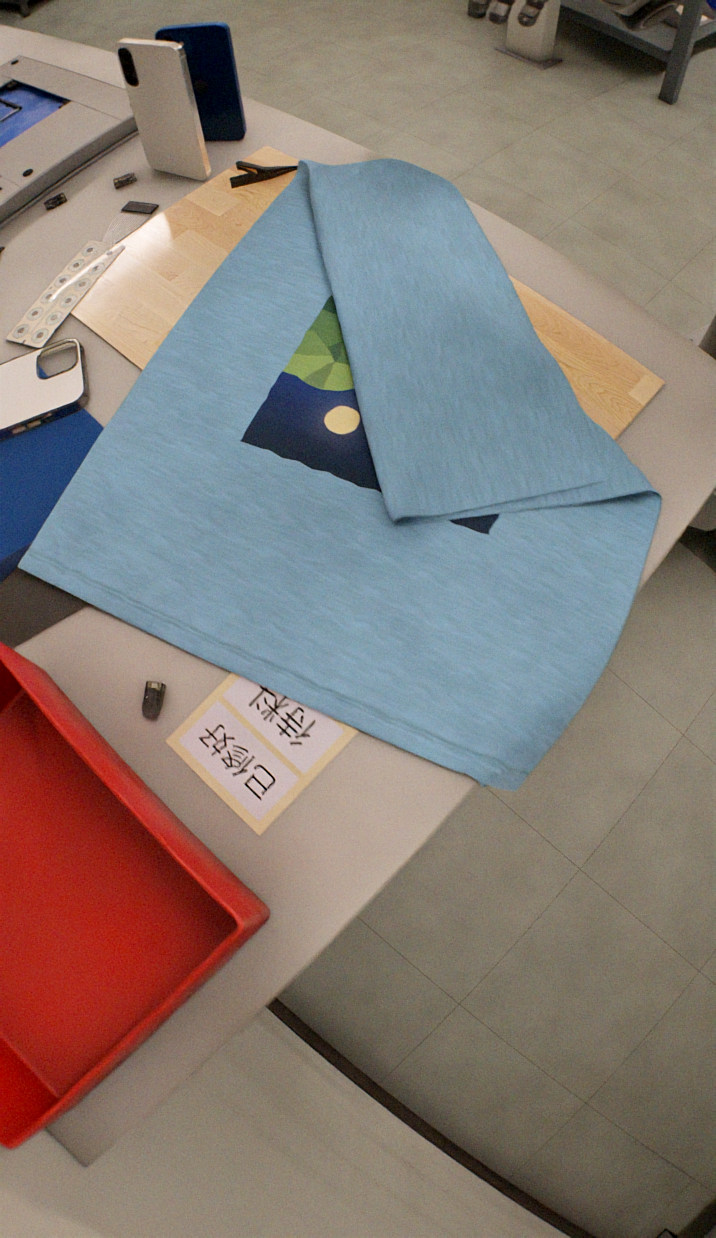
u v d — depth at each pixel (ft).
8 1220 0.868
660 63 6.328
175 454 1.665
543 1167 3.296
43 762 1.450
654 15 2.128
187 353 1.747
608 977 3.645
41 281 1.884
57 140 1.999
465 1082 3.489
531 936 3.738
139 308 1.814
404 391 1.674
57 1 7.425
